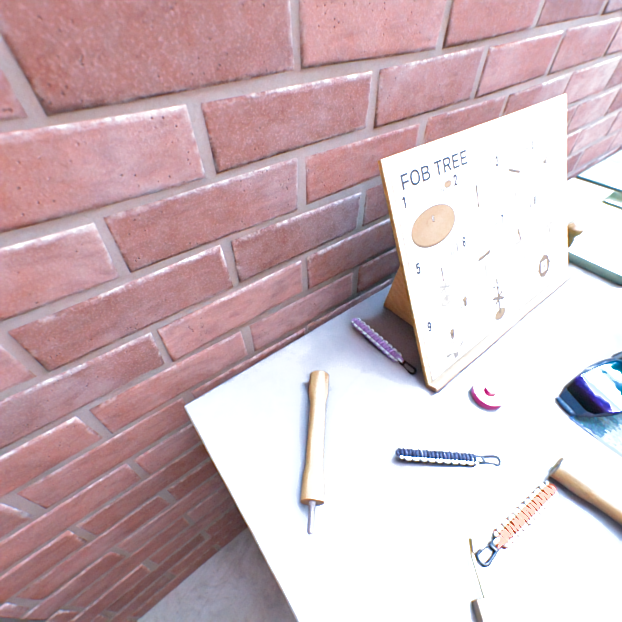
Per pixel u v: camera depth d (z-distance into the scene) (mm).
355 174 478
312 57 343
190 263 391
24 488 429
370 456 443
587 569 366
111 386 419
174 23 263
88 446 454
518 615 340
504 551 374
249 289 474
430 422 476
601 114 930
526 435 464
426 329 483
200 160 334
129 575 728
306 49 335
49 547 517
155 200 330
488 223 523
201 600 924
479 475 428
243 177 373
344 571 360
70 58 239
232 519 916
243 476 425
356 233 557
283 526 388
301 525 388
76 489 483
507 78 570
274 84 338
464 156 467
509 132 514
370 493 412
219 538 936
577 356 557
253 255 443
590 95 815
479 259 525
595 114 902
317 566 363
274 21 305
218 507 822
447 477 426
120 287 356
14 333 316
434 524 390
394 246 653
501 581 357
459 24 439
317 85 365
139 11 248
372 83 411
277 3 298
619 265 719
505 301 587
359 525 389
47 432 401
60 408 391
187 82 289
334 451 447
